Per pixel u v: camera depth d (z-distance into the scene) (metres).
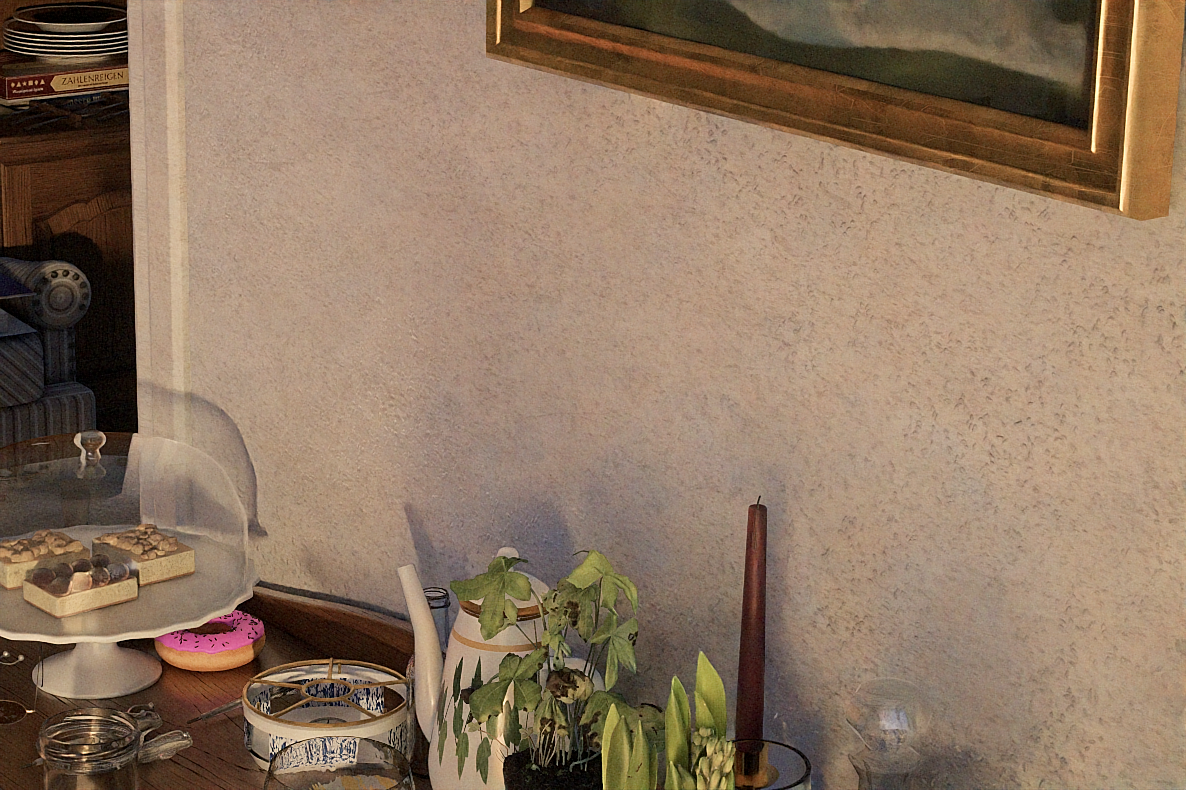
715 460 2.270
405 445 2.620
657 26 2.190
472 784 2.302
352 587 2.733
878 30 2.000
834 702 2.204
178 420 2.923
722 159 2.203
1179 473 1.890
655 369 2.311
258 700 2.539
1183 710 1.922
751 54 2.109
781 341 2.184
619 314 2.337
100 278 5.934
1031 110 1.899
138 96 2.876
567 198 2.366
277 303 2.757
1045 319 1.963
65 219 5.856
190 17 2.798
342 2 2.583
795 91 2.067
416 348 2.580
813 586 2.201
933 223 2.033
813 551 2.194
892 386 2.095
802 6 2.058
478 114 2.446
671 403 2.302
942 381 2.052
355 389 2.672
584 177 2.344
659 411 2.316
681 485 2.309
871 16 2.004
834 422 2.151
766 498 2.228
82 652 2.653
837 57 2.038
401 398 2.613
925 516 2.089
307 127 2.663
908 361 2.077
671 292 2.279
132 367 6.043
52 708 2.599
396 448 2.633
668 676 2.365
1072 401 1.956
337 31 2.597
